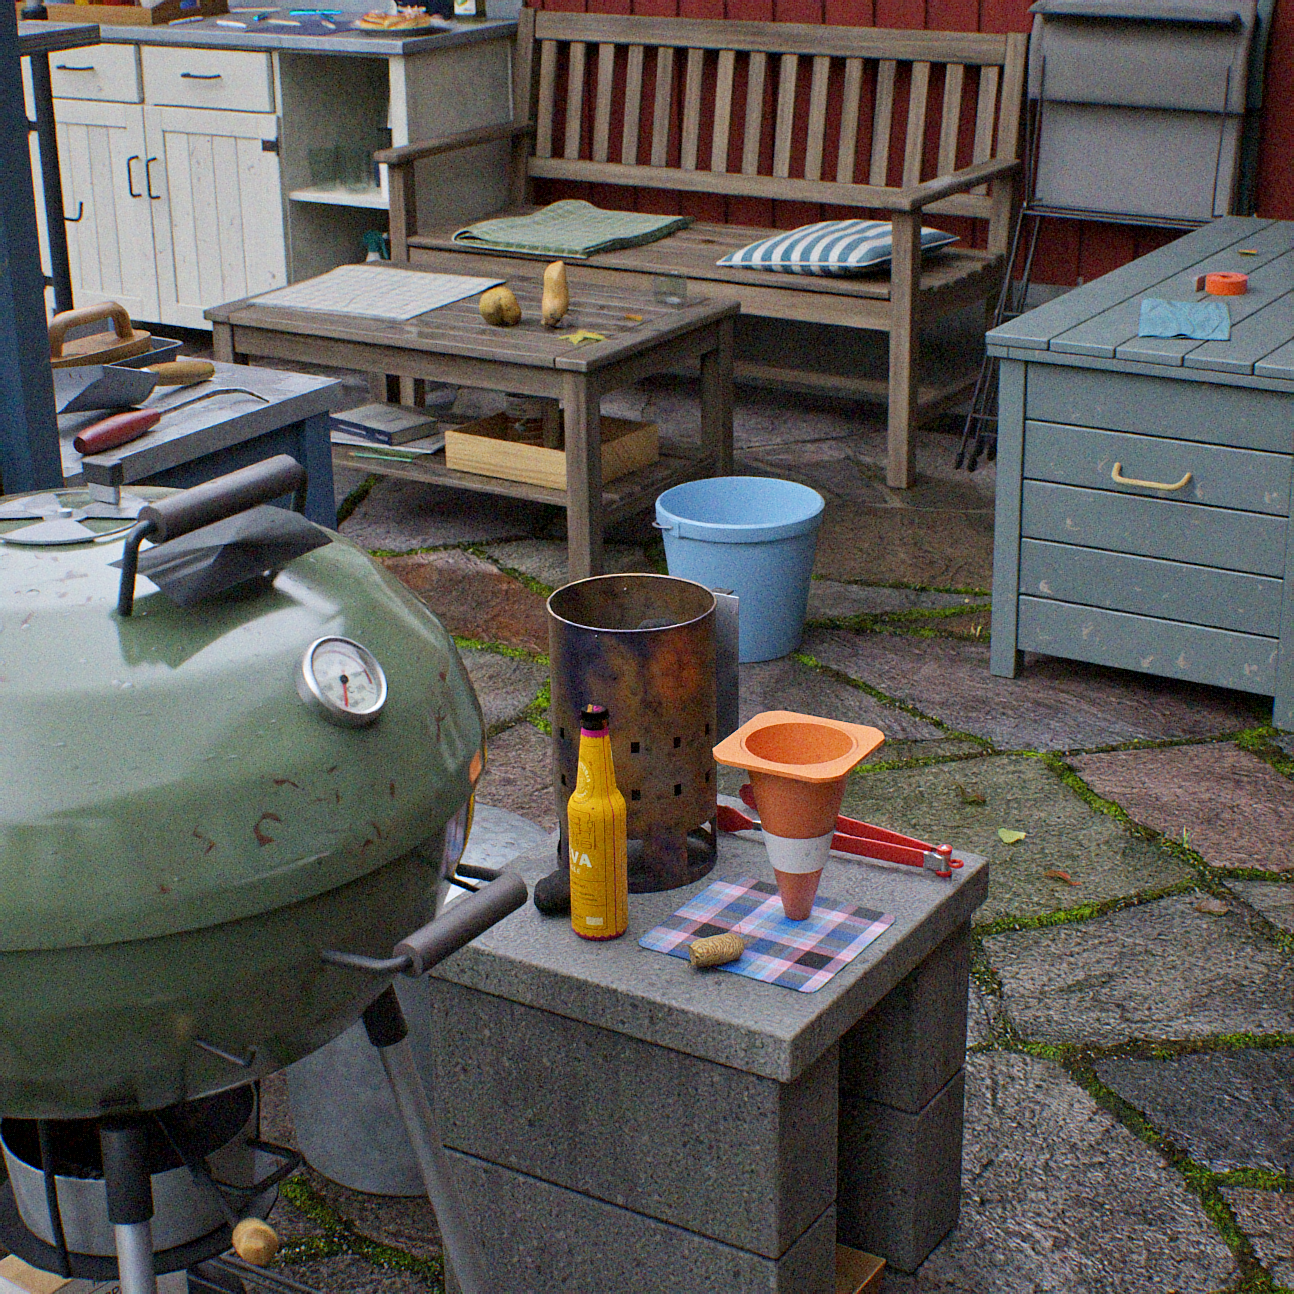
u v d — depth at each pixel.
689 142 5.718
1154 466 3.801
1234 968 3.089
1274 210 5.112
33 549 1.628
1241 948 3.139
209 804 1.503
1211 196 5.020
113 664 1.530
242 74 5.871
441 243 5.547
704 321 4.619
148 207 6.173
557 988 2.213
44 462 2.430
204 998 1.537
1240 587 3.785
